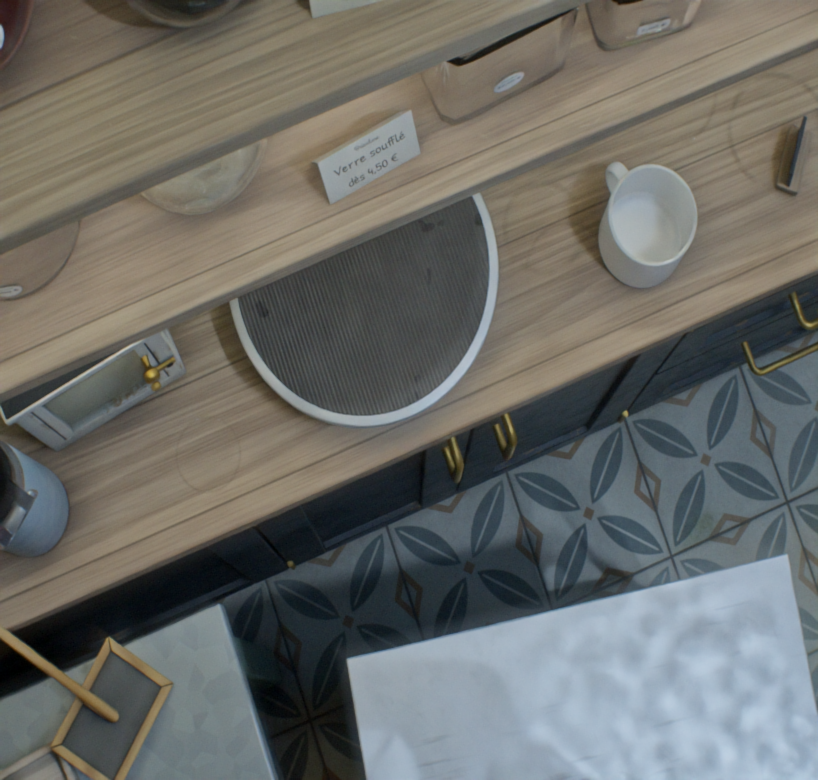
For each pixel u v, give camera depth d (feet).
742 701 5.194
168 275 3.990
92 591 5.061
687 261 5.204
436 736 5.182
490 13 3.054
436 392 4.959
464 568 7.844
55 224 3.049
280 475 5.106
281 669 7.775
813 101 5.284
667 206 5.193
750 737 5.177
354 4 3.050
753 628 5.229
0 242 3.010
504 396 5.141
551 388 5.154
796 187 5.199
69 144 3.019
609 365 5.216
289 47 3.045
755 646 5.220
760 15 4.087
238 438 5.123
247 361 5.159
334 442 5.121
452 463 5.888
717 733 5.179
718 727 5.182
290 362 4.965
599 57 4.071
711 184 5.242
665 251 5.188
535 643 5.224
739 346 7.185
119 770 4.990
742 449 7.926
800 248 5.210
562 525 7.874
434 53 3.061
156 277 3.990
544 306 5.183
